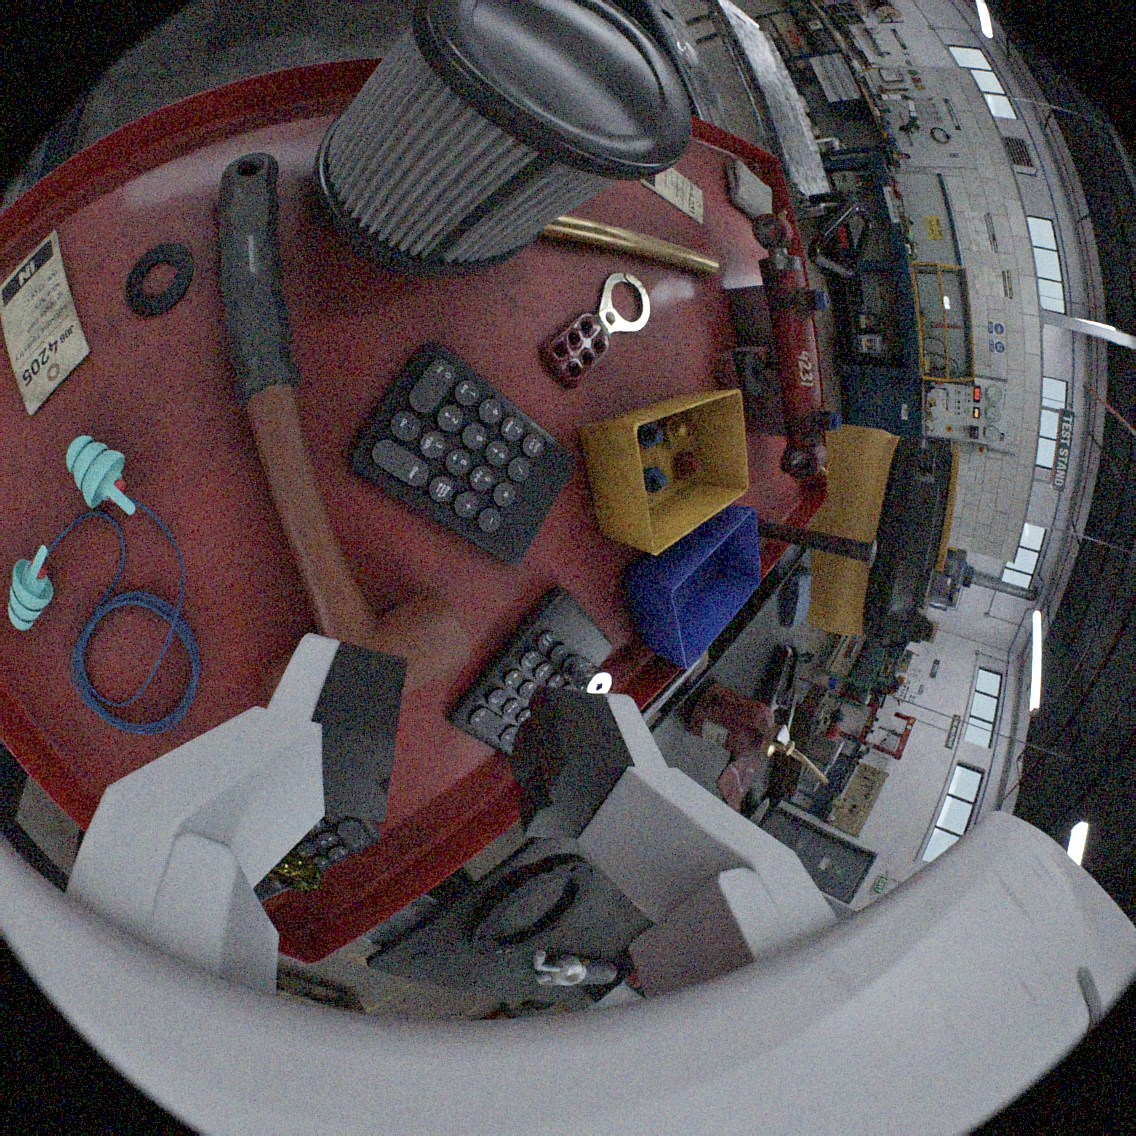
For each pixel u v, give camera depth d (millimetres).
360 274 183
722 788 728
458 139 90
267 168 103
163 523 147
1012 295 1979
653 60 91
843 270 785
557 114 81
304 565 179
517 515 281
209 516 165
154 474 138
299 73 76
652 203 303
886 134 1602
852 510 1334
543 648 320
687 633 426
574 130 86
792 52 1698
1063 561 4779
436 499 240
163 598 152
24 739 66
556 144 86
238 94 63
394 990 1514
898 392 3056
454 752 308
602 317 296
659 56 90
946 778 5152
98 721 121
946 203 1884
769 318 388
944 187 1779
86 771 109
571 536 338
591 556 357
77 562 110
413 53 56
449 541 269
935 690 6742
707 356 402
